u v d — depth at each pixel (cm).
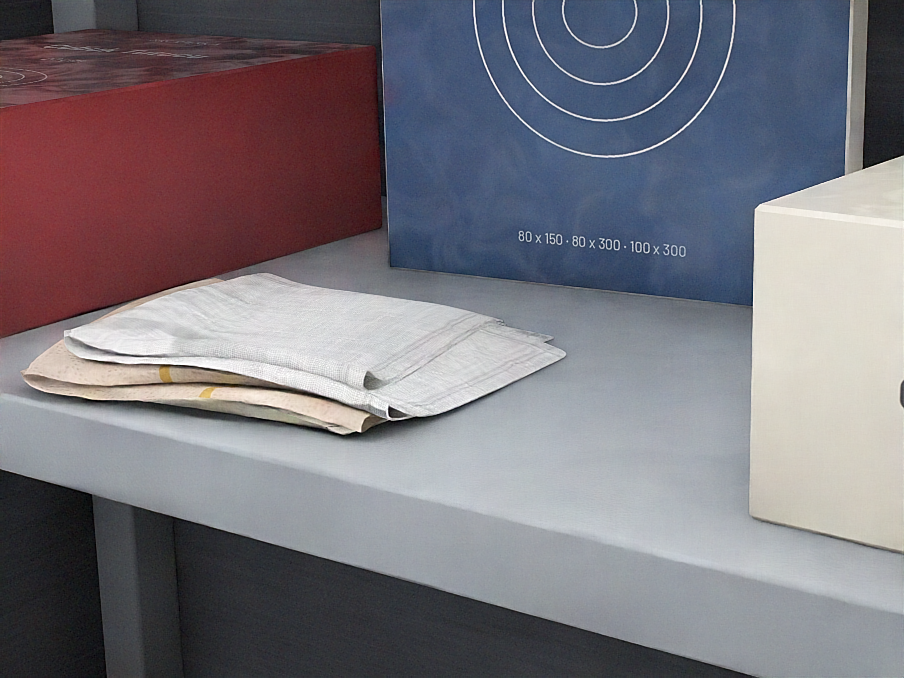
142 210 77.3
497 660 102.1
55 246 73.7
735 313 73.2
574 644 98.6
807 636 47.2
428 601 104.3
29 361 69.0
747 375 64.9
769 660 48.1
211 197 80.5
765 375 50.0
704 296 74.7
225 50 87.9
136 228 77.2
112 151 75.5
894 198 49.4
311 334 66.8
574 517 52.0
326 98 85.8
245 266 83.1
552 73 75.7
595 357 67.6
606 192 75.8
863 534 49.2
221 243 81.5
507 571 52.8
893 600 45.9
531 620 100.0
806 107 70.6
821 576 47.4
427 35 78.2
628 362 66.9
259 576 112.3
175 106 78.0
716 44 71.8
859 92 70.6
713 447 57.5
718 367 66.0
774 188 72.1
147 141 77.0
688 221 74.2
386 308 70.1
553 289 77.7
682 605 49.3
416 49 78.7
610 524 51.4
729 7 71.2
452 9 77.3
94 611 121.6
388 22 79.0
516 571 52.6
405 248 81.4
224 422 61.2
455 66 77.9
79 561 119.8
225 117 80.6
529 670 100.9
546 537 51.6
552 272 78.0
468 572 53.7
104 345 63.9
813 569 47.9
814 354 48.9
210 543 114.3
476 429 59.8
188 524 115.1
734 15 71.1
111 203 75.8
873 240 47.1
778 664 47.9
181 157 78.7
